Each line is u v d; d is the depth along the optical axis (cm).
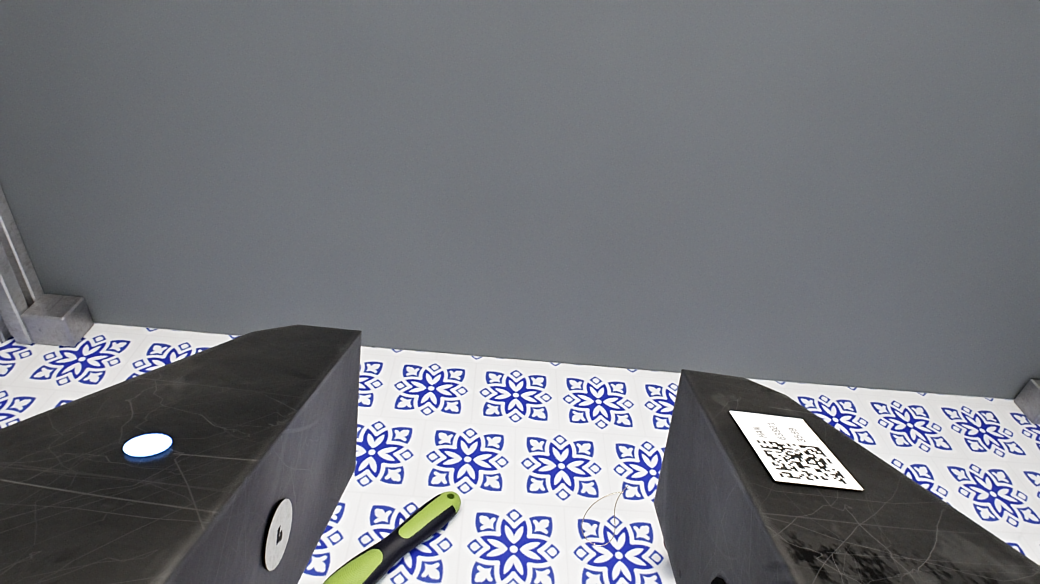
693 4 45.5
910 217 56.1
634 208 55.4
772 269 59.3
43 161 52.3
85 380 56.5
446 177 53.5
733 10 45.8
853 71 48.4
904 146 52.1
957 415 66.7
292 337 9.2
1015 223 56.5
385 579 44.9
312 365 8.4
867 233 57.0
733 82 48.9
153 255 57.9
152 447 6.1
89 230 56.3
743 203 55.2
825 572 5.6
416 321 62.7
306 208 55.2
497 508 50.8
